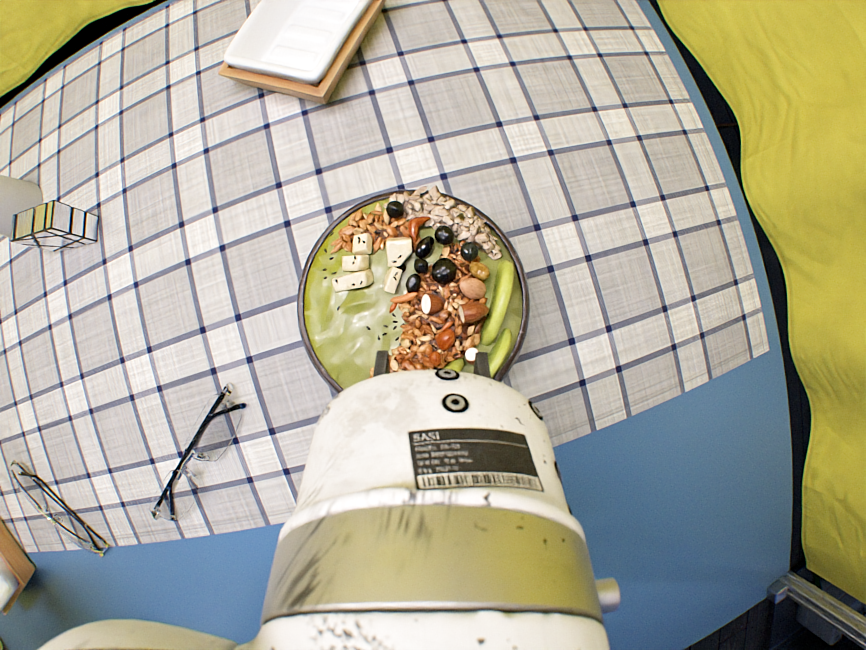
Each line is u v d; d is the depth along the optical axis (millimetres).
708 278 304
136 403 283
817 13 164
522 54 300
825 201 224
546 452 108
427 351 209
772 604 1090
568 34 302
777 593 291
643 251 302
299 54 266
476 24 298
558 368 298
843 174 195
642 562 301
